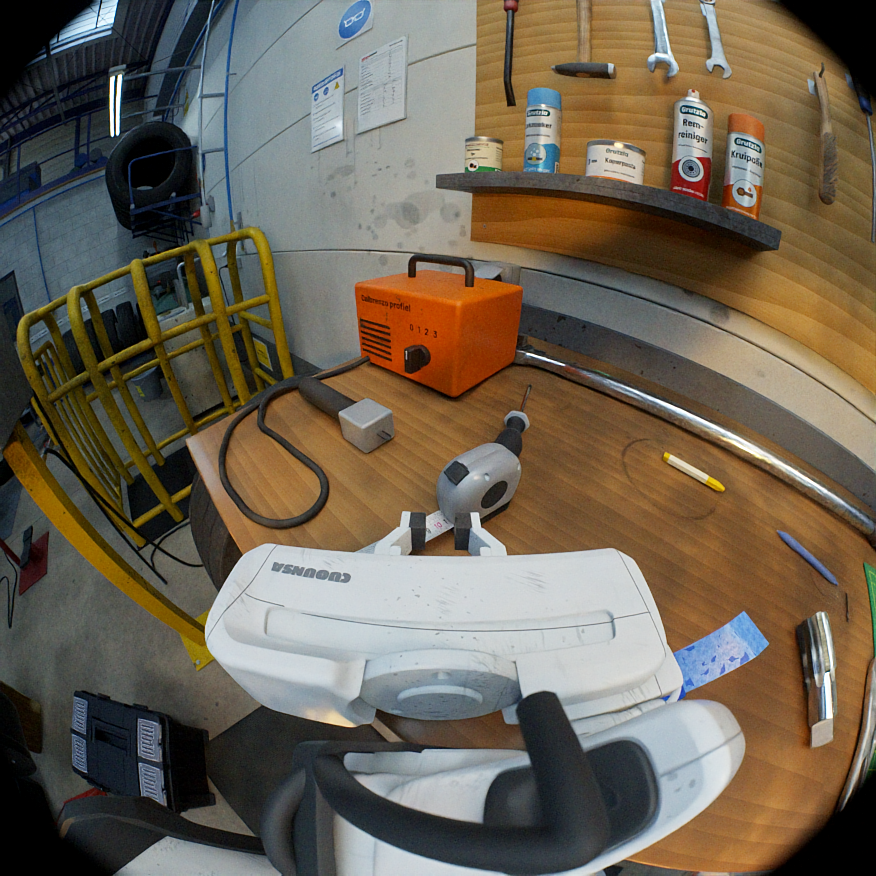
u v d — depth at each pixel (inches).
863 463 9.32
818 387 12.12
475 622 4.34
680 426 16.50
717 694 5.28
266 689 3.22
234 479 12.83
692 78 7.18
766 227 8.41
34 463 11.57
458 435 15.75
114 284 107.38
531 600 4.64
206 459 13.78
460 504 9.67
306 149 33.76
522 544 10.78
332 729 26.68
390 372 21.07
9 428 8.33
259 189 46.53
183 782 12.91
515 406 17.99
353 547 10.57
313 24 17.97
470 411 17.46
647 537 10.68
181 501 53.17
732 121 6.66
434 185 26.39
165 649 29.83
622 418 17.35
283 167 38.92
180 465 60.64
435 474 13.57
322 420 16.58
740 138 6.90
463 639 4.11
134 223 68.96
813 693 3.00
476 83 16.80
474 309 15.42
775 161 7.12
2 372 7.92
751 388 16.68
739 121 6.22
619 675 3.19
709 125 7.88
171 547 44.48
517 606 4.55
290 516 11.47
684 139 9.44
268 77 28.55
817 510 10.20
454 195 25.79
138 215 67.23
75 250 77.03
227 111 40.48
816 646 4.17
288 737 24.78
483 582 5.04
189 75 42.89
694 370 18.87
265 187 44.92
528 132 15.25
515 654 3.75
